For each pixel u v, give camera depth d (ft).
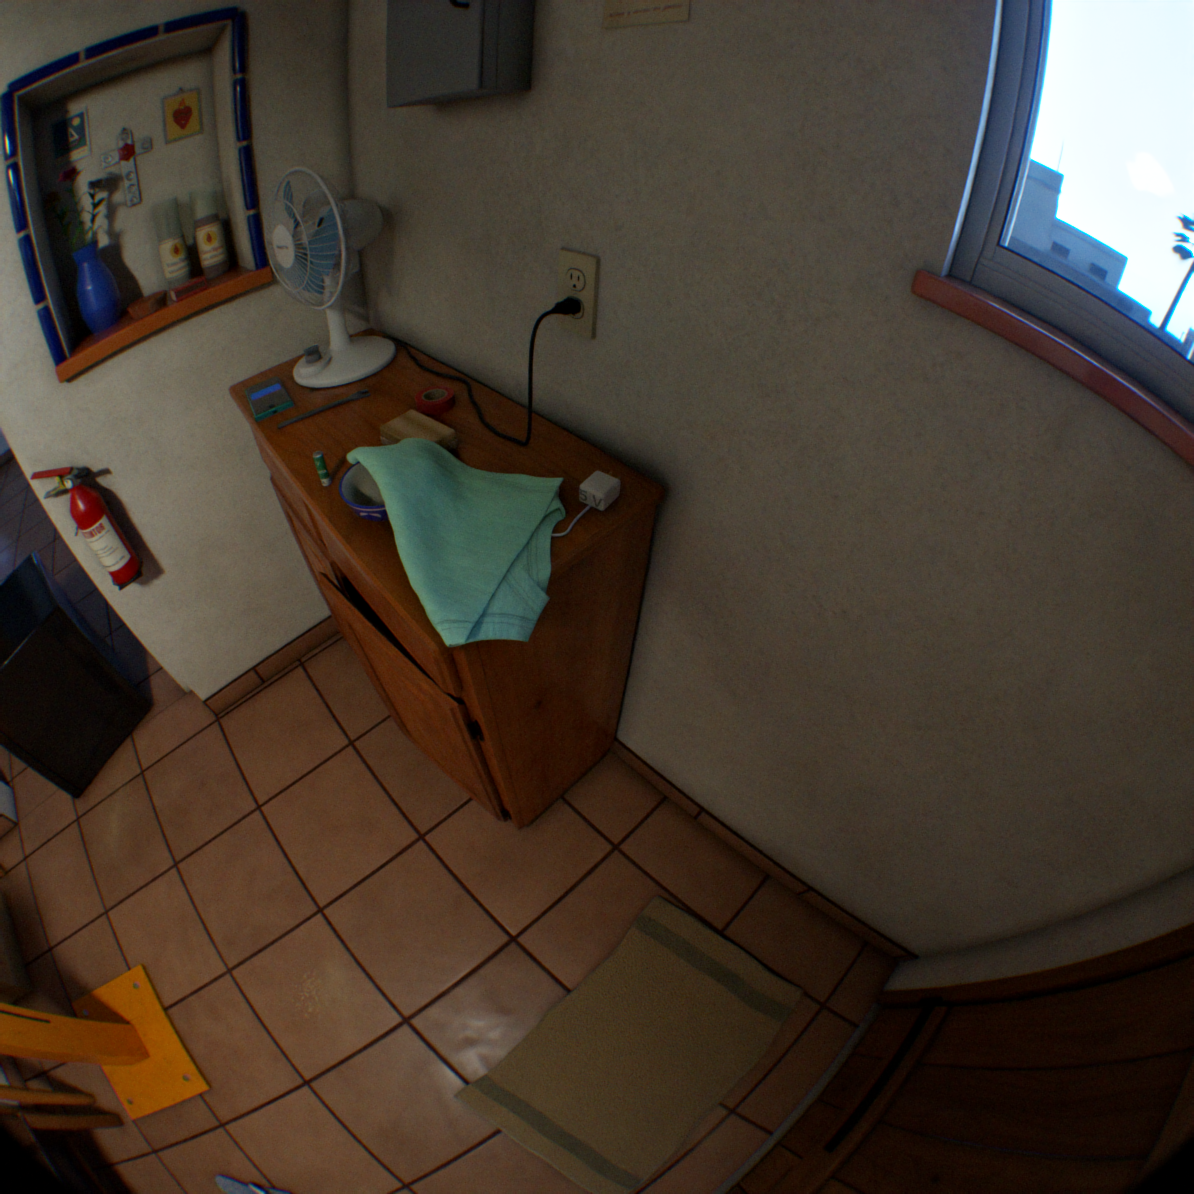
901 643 1.768
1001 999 1.542
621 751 4.141
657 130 1.369
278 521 3.797
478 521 1.918
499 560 1.772
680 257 1.619
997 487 1.245
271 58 1.706
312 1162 1.334
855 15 0.747
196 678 3.716
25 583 2.755
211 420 2.913
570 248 1.918
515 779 2.817
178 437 2.756
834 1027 2.518
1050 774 1.433
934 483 1.401
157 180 2.005
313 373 2.668
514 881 3.432
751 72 1.052
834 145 1.055
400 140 2.203
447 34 1.295
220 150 2.178
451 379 2.767
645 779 4.135
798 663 2.231
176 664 3.480
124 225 2.004
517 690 2.208
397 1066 2.200
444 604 1.595
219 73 1.682
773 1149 1.724
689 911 3.323
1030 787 1.528
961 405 1.221
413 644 1.981
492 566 1.754
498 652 1.914
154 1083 1.293
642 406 2.127
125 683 3.523
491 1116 1.984
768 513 1.950
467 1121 1.946
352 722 4.260
